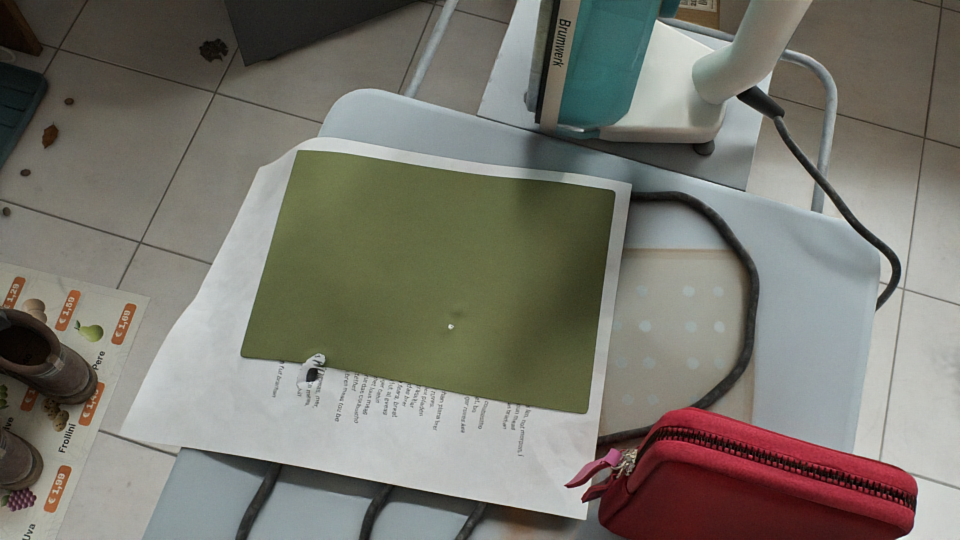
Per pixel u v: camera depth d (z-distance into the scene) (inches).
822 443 22.59
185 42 69.28
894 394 60.22
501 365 22.99
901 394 60.23
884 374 60.73
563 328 23.45
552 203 24.60
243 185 64.77
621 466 17.56
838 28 71.55
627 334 23.54
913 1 72.82
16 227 63.04
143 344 60.09
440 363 22.83
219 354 23.20
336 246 23.58
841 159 66.99
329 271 23.27
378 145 25.46
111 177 64.73
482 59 69.44
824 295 24.11
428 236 24.04
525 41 27.65
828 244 24.68
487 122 25.93
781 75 69.67
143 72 68.21
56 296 61.16
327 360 22.49
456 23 70.65
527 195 24.72
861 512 14.96
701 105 25.90
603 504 20.38
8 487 55.21
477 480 21.77
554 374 22.93
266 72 68.45
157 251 62.65
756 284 23.92
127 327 60.46
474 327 23.27
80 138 65.86
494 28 70.57
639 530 20.05
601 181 24.88
